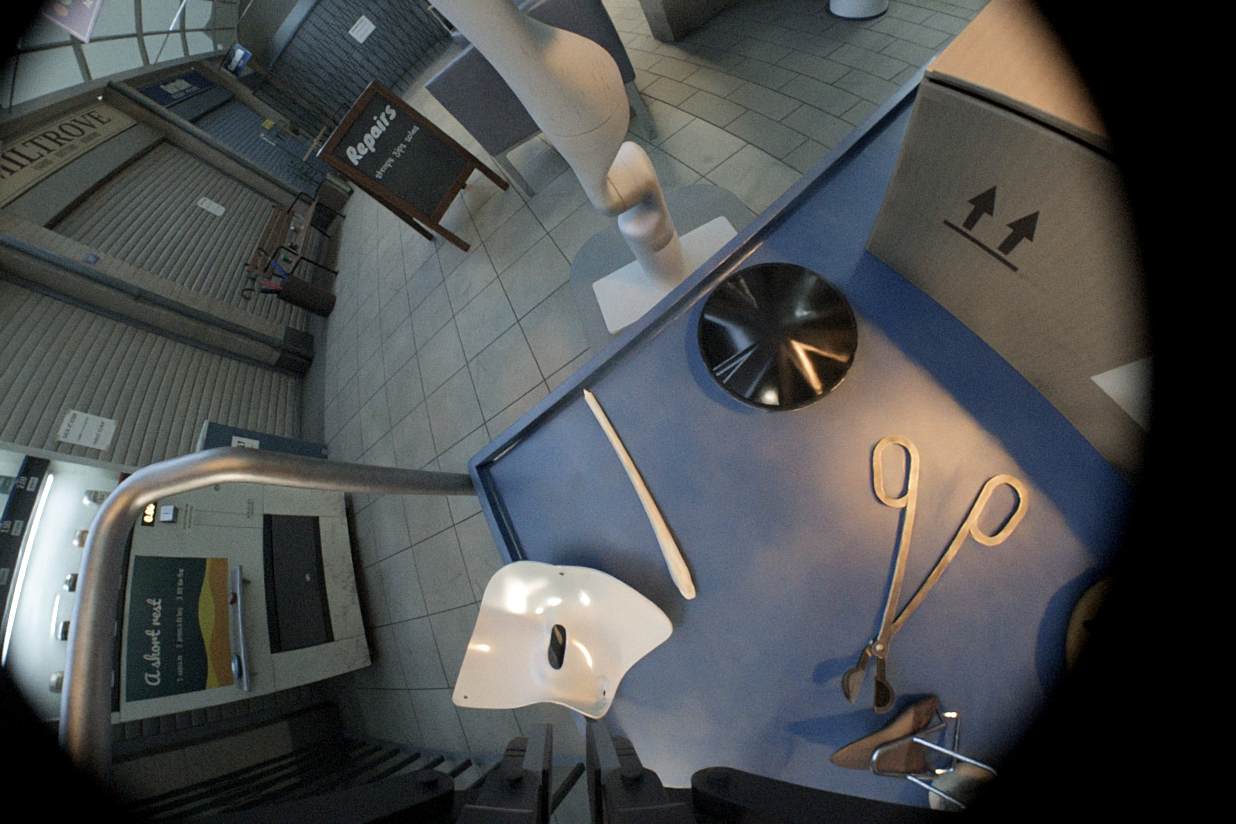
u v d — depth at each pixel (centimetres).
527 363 123.3
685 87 121.9
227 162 292.6
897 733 8.8
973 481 12.3
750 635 17.4
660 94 129.2
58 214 119.1
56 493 59.1
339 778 71.1
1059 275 7.1
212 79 338.5
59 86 119.0
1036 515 9.2
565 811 59.4
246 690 65.9
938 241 13.3
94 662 7.1
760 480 20.8
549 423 32.5
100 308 137.0
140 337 158.6
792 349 20.2
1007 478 10.8
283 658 90.0
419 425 148.8
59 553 52.2
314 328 295.8
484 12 12.3
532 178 160.5
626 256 76.9
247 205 313.5
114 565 10.7
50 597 43.9
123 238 167.3
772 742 13.4
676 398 26.3
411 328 179.0
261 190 339.6
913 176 12.3
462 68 93.8
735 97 105.1
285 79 531.9
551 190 148.3
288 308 299.6
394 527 138.7
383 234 258.9
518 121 115.4
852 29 79.7
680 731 16.9
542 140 169.0
